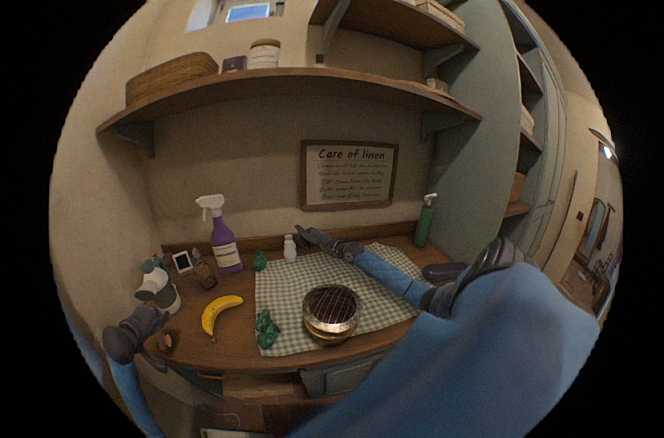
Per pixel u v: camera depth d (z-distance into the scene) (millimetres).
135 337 142
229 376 684
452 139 672
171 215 602
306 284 625
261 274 647
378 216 896
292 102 581
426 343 126
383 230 899
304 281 637
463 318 132
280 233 793
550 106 355
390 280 525
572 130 526
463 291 160
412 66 607
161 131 450
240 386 647
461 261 698
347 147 704
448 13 291
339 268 708
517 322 53
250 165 639
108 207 277
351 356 409
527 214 634
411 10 275
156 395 201
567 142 650
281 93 519
